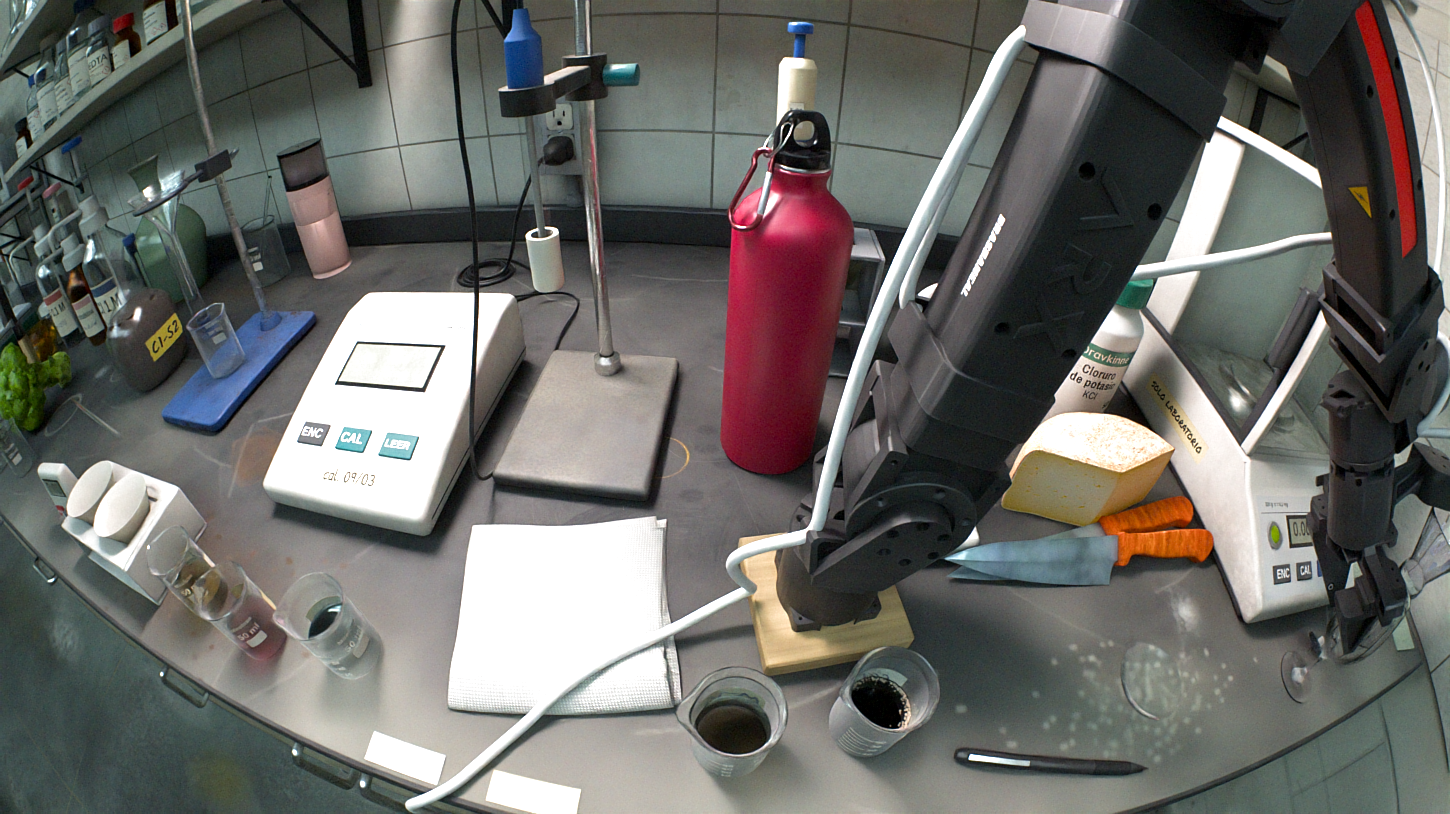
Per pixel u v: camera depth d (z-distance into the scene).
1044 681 0.283
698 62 0.562
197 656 0.256
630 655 0.295
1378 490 0.151
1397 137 0.063
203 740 0.830
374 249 0.726
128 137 0.580
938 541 0.222
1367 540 0.160
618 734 0.268
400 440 0.365
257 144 0.631
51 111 0.388
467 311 0.437
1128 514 0.362
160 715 0.830
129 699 0.821
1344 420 0.171
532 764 0.251
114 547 0.254
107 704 0.775
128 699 0.819
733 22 0.525
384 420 0.376
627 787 0.246
